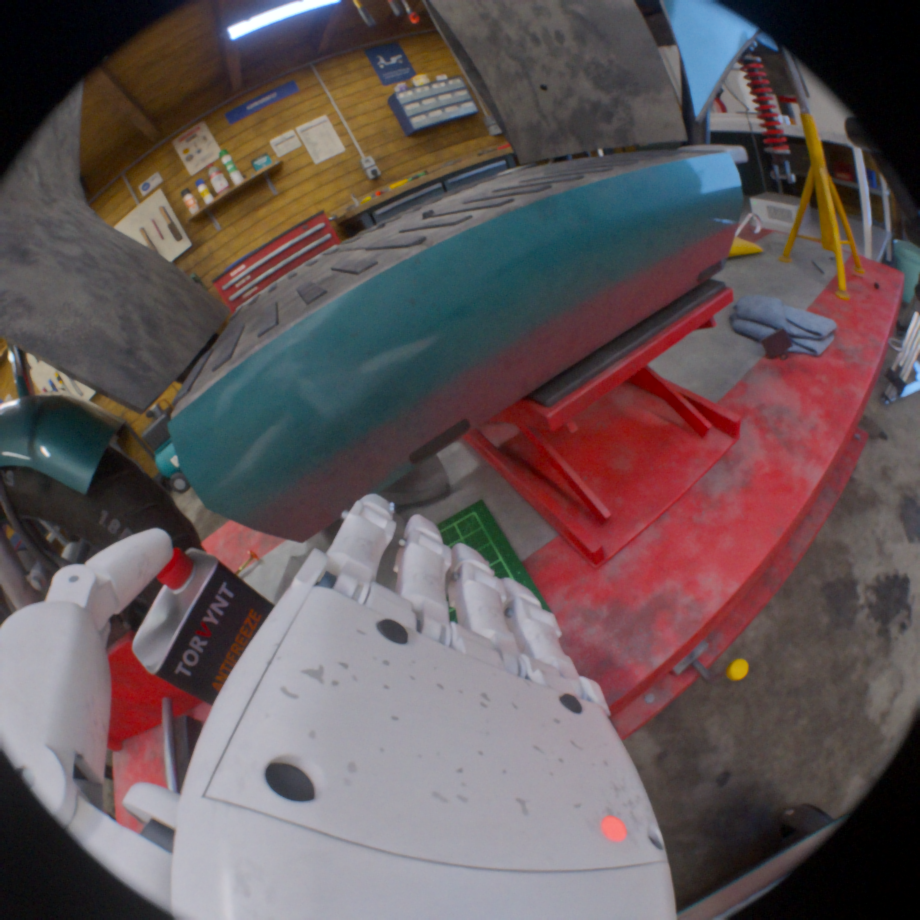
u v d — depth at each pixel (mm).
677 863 327
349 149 1976
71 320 119
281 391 153
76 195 197
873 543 518
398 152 2104
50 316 106
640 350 256
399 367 170
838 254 392
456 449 558
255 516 183
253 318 240
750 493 318
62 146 143
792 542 626
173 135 1403
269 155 1791
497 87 332
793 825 209
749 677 532
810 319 392
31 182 111
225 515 171
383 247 198
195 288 335
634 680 258
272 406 155
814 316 394
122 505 282
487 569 138
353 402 169
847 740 301
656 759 514
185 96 1241
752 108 769
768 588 597
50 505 229
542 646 101
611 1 134
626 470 404
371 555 97
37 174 116
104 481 269
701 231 205
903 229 933
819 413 327
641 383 475
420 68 1774
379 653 56
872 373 307
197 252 1917
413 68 1760
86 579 56
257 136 1685
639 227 181
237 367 144
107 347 136
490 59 291
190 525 384
